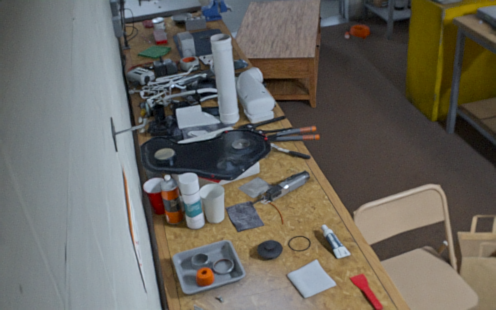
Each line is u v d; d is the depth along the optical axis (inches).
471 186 143.41
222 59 100.70
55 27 24.26
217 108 110.74
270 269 74.86
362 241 77.98
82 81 31.66
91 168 27.12
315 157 159.90
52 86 20.12
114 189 38.79
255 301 70.40
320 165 156.42
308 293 70.26
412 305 90.83
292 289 71.60
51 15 23.71
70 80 25.83
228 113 106.71
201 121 108.01
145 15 165.84
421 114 175.36
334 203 85.42
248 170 92.54
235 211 85.55
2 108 12.31
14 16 15.61
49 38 21.77
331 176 151.73
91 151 28.74
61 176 18.20
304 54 176.26
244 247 78.81
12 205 11.46
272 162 95.86
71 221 18.22
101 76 49.74
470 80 166.39
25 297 10.93
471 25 142.29
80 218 20.29
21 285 10.84
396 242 128.50
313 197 87.02
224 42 99.01
